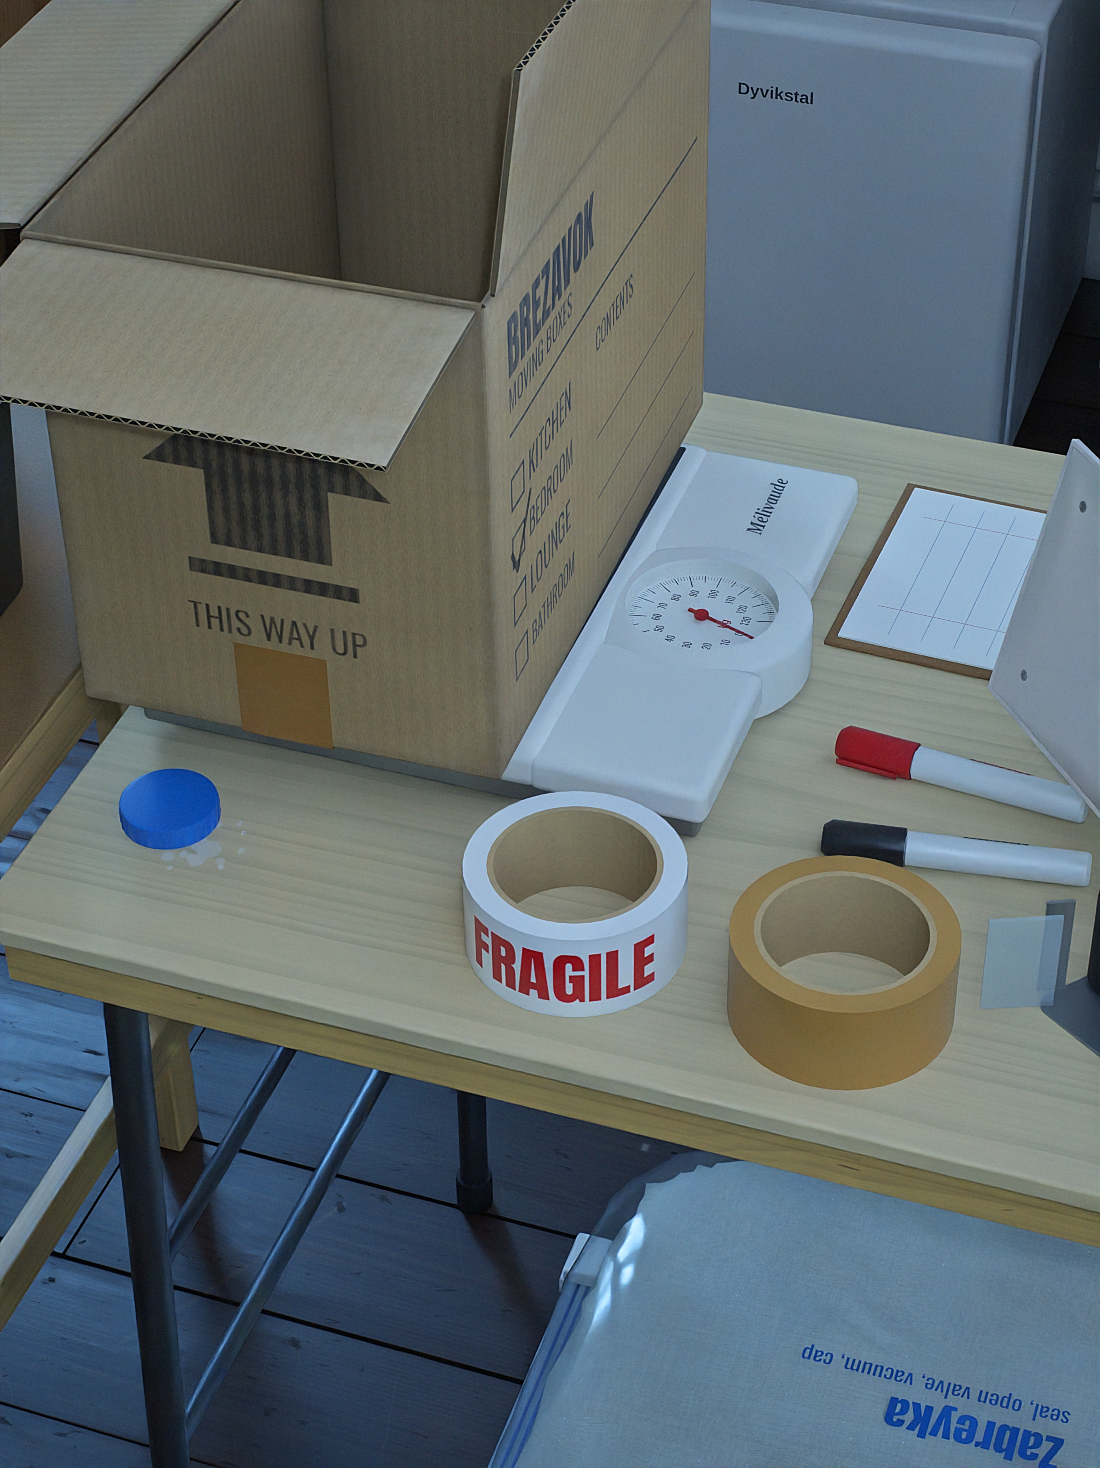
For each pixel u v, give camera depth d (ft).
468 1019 4.433
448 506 4.327
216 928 4.598
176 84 4.676
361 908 4.629
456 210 5.377
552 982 4.391
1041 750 4.589
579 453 4.714
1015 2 8.864
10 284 4.186
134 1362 7.004
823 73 8.841
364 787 4.860
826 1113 4.271
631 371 4.919
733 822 4.777
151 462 4.463
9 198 4.350
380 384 3.980
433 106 5.255
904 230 9.071
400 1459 6.774
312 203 5.337
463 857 4.720
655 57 4.639
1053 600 4.536
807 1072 4.299
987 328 9.181
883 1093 4.300
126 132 4.535
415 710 4.595
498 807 4.815
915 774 4.823
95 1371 6.985
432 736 4.618
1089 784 4.480
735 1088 4.313
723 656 4.897
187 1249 7.275
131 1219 5.144
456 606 4.439
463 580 4.404
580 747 4.725
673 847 4.491
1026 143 8.791
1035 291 9.565
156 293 4.156
